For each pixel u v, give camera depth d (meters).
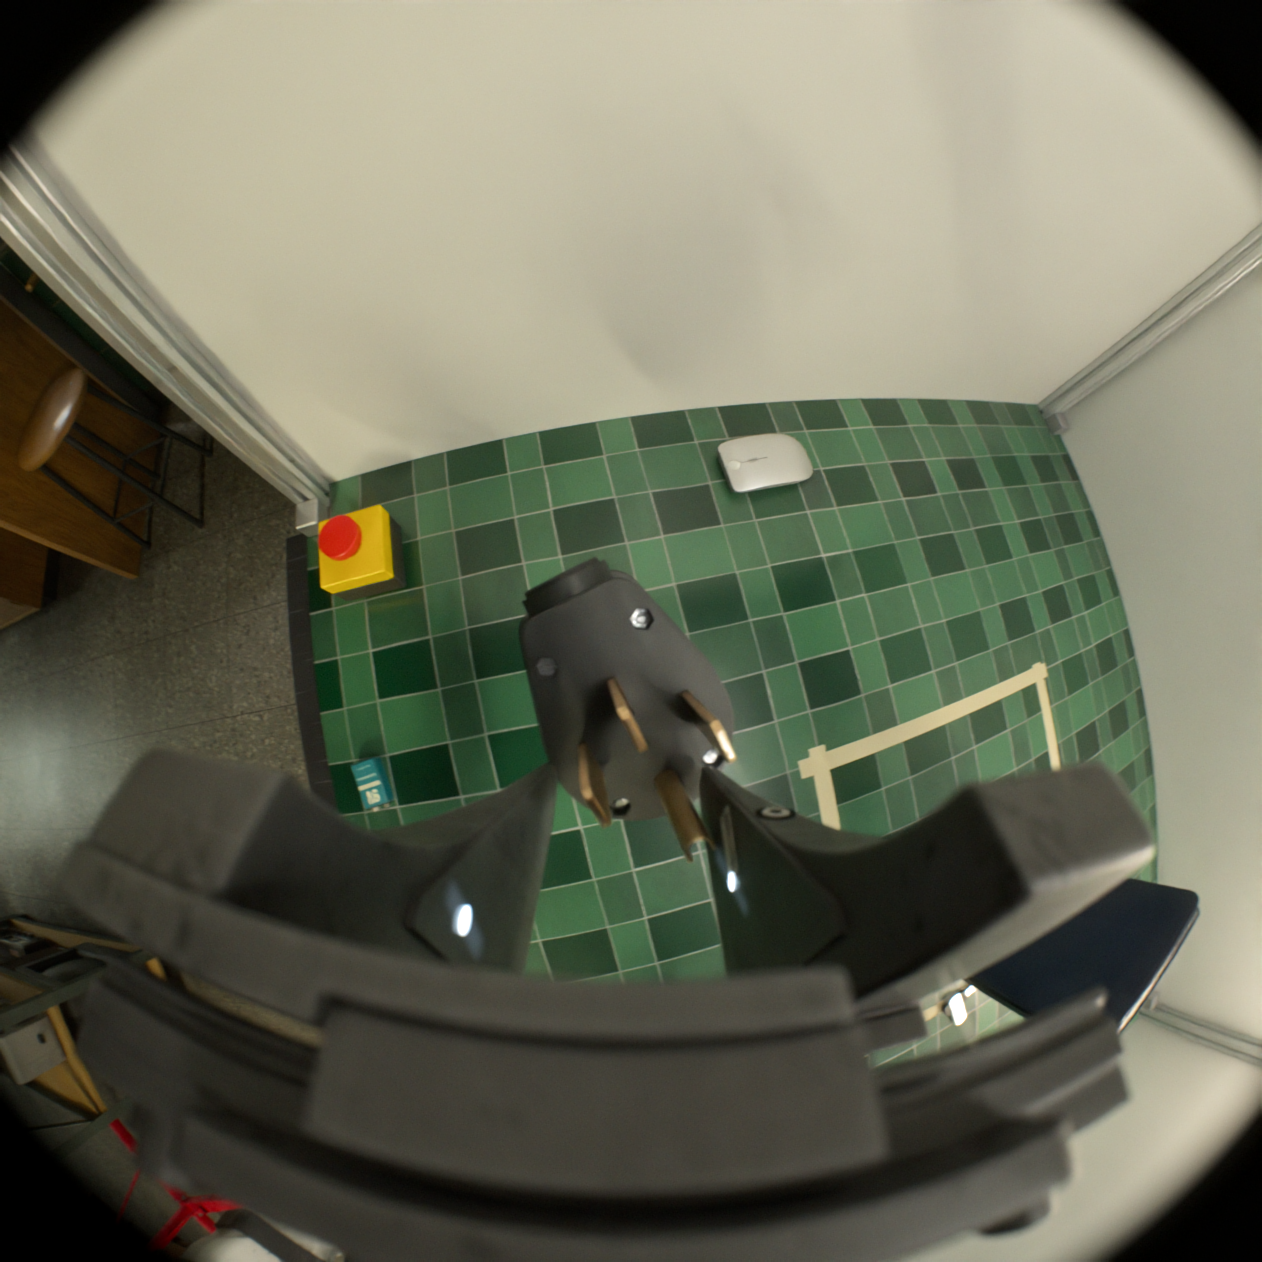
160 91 0.060
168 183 0.107
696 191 0.232
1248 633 0.311
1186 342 0.303
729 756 0.113
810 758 0.440
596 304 0.323
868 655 0.466
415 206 0.198
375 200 0.184
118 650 1.042
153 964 0.777
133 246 0.125
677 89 0.158
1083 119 0.124
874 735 0.450
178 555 1.127
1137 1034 0.362
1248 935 0.246
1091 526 0.549
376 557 0.385
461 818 0.080
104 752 0.971
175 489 1.165
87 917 0.826
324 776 0.396
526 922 0.100
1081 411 0.522
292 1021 0.898
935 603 0.486
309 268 0.209
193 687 1.062
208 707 1.058
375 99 0.125
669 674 0.143
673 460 0.487
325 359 0.289
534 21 0.107
